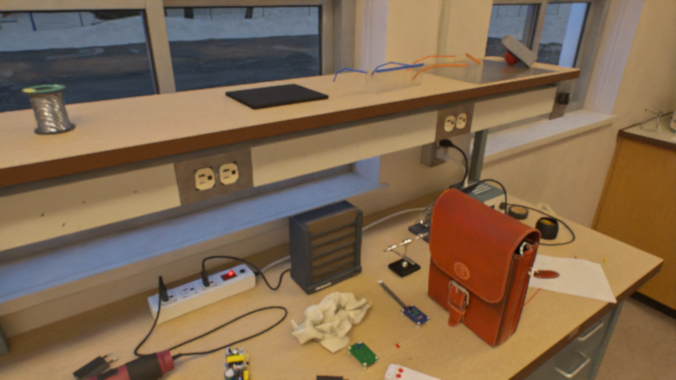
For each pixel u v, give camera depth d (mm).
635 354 1956
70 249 914
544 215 1270
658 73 2107
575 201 2089
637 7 1783
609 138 2051
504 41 1121
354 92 839
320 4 1113
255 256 1059
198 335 817
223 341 804
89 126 617
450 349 792
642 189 2076
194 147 593
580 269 1022
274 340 808
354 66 1197
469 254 764
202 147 600
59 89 572
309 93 791
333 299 830
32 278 822
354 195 1171
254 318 861
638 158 2058
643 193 2077
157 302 850
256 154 689
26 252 890
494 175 1581
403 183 1302
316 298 918
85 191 562
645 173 2049
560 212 2035
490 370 749
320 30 1150
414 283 969
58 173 508
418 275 996
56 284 807
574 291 947
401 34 1088
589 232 1183
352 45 1169
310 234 867
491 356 778
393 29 1067
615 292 948
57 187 541
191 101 759
